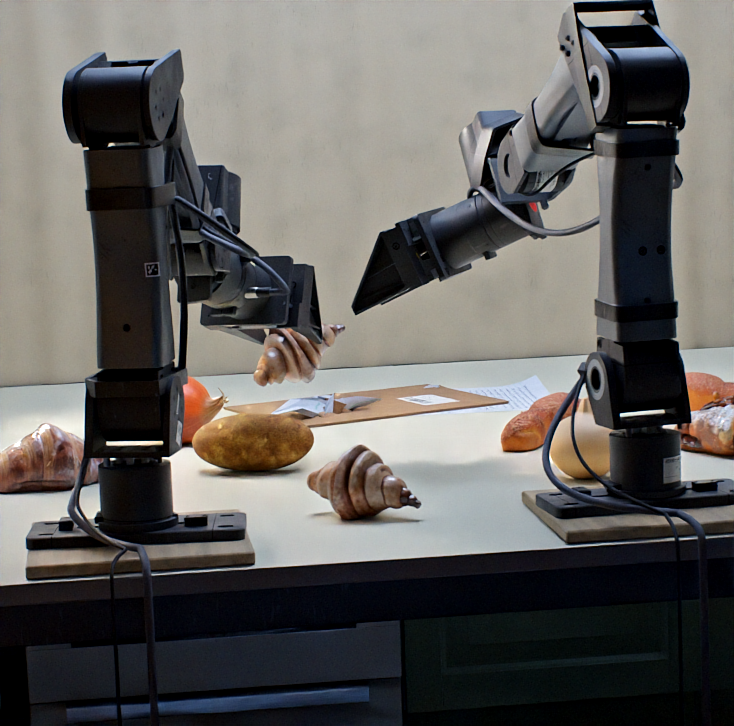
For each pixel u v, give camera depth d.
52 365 2.971
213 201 2.089
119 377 1.833
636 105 1.834
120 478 1.813
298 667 3.335
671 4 3.024
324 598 1.777
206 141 2.965
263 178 2.979
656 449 1.868
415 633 3.386
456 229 2.161
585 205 3.042
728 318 3.084
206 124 2.963
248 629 1.772
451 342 3.045
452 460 2.232
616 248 1.868
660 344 1.895
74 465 2.146
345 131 2.988
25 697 3.911
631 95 1.828
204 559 1.763
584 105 1.870
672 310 1.879
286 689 3.333
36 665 3.283
